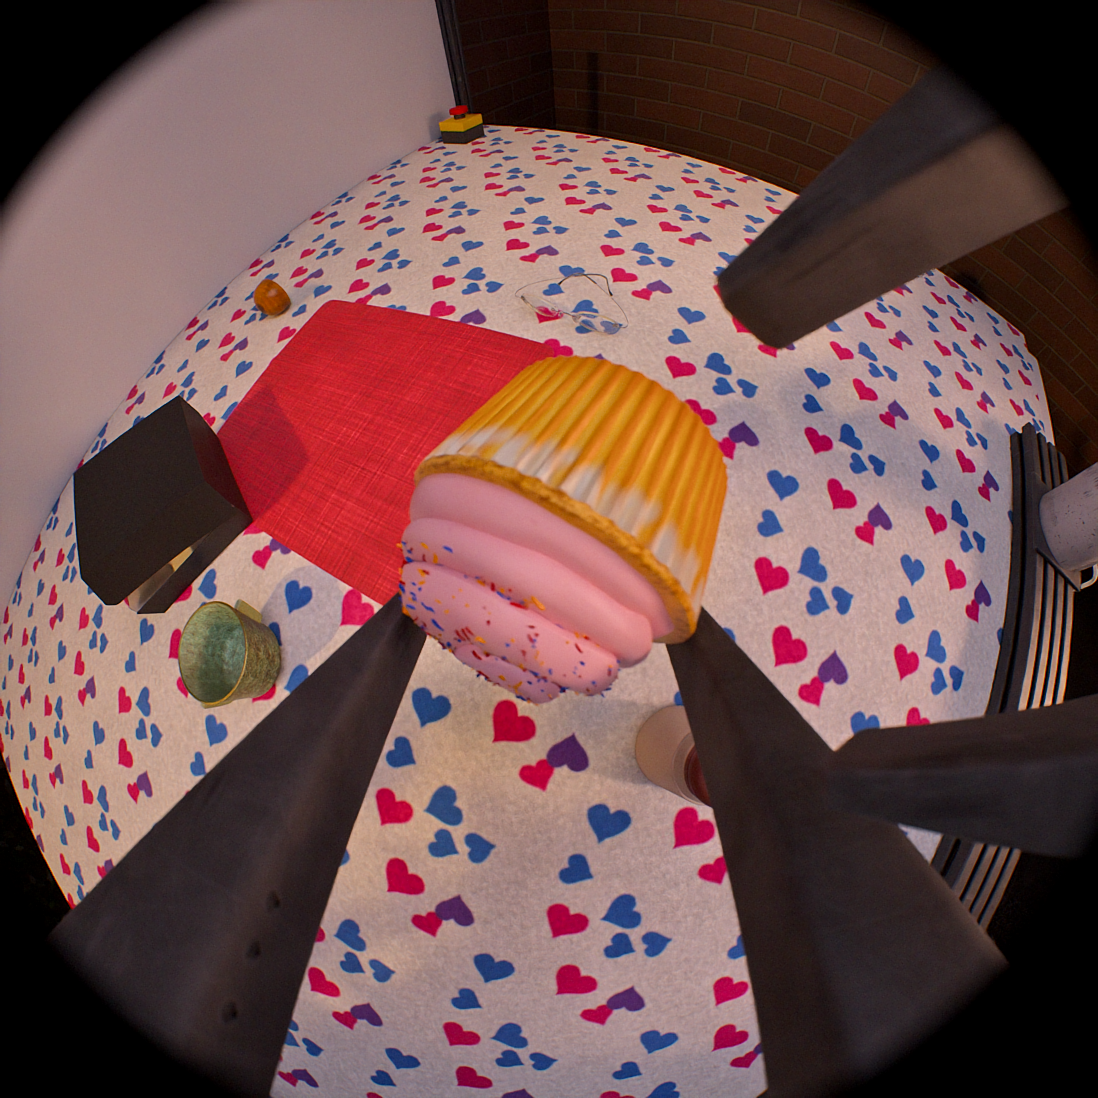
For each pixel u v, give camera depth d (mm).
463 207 534
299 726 53
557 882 247
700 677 70
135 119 229
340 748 54
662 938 223
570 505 54
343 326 448
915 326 403
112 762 285
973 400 358
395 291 464
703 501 68
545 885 246
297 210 563
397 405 394
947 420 349
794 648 290
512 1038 195
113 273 354
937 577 294
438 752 286
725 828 51
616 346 401
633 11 597
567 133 644
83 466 283
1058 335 592
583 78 878
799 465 342
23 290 239
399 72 494
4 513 335
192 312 514
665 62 723
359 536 348
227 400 431
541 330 416
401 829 266
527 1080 175
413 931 235
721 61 645
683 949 217
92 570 240
